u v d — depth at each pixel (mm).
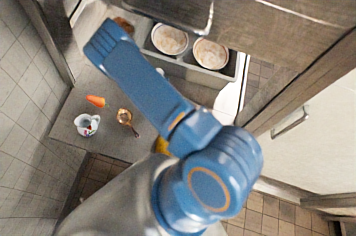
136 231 461
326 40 522
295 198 1956
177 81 1184
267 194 1930
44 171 1135
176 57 1234
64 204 1539
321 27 497
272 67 2472
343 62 582
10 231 1017
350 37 496
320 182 1510
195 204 393
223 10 525
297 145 1163
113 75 426
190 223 406
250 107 977
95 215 466
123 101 1089
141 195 484
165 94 383
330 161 1215
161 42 1232
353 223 1796
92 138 998
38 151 1027
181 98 376
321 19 484
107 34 436
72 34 937
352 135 963
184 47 1191
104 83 1107
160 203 450
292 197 1954
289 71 719
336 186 1493
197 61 1158
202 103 1160
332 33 505
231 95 1209
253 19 524
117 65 426
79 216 470
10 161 859
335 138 1014
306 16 486
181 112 364
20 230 1089
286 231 1842
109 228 449
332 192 1608
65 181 1449
